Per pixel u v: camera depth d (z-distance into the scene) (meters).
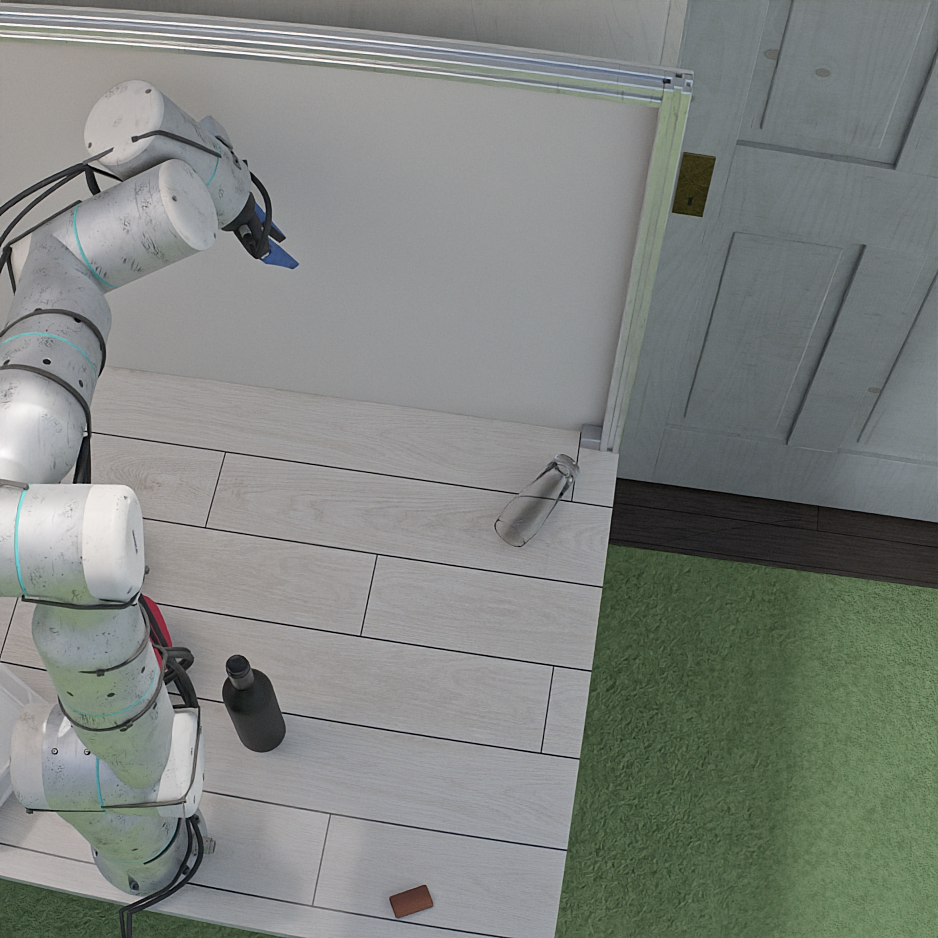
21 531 1.169
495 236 1.766
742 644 2.751
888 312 2.279
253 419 2.152
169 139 1.419
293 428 2.145
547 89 1.479
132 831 1.599
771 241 2.183
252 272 1.914
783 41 1.814
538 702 1.942
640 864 2.542
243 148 1.686
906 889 2.514
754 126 1.972
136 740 1.381
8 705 1.789
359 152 1.663
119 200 1.398
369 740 1.914
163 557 2.040
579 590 2.023
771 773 2.625
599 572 2.037
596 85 1.462
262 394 2.173
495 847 1.844
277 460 2.118
